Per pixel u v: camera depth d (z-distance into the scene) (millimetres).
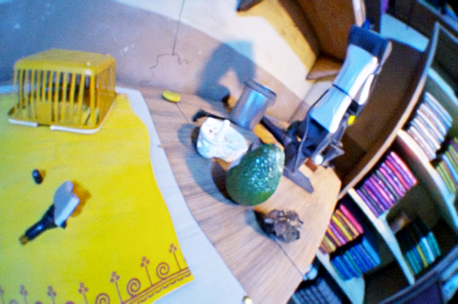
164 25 296
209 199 188
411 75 367
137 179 144
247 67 546
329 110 263
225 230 161
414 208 390
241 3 324
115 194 119
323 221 265
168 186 164
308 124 305
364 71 190
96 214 95
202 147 238
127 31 256
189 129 302
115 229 96
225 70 507
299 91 879
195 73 456
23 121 87
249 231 174
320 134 286
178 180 188
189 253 116
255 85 402
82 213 87
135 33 271
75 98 179
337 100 246
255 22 407
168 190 160
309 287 641
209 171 231
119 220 103
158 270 88
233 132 298
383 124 584
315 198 329
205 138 226
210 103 510
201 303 83
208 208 176
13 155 60
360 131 706
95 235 82
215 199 192
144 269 84
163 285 80
